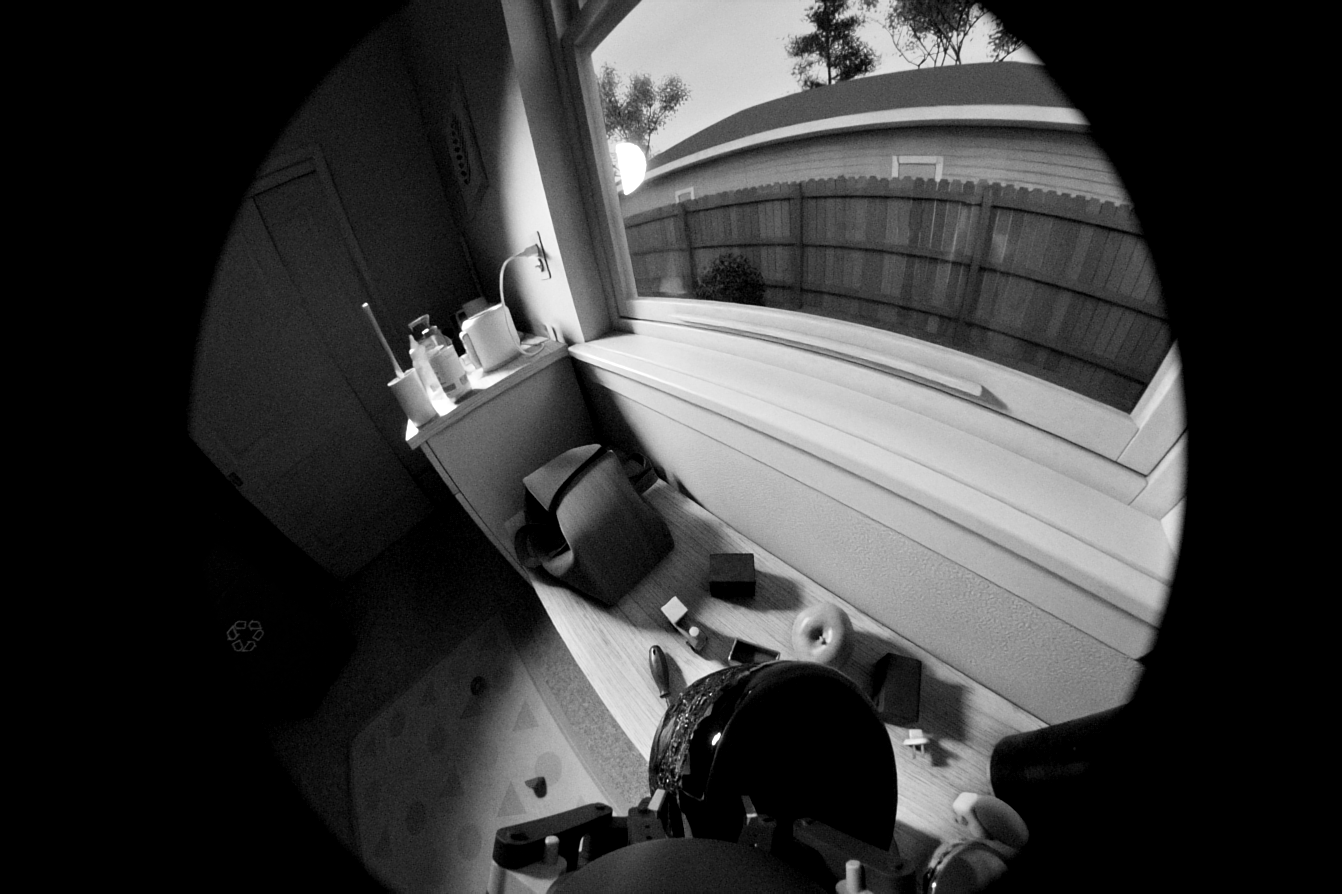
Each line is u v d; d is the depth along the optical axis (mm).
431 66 517
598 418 872
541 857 51
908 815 190
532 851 50
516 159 476
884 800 98
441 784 584
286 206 600
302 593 852
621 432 789
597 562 457
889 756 114
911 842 168
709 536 565
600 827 76
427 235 1139
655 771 144
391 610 1125
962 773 199
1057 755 117
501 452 696
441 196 1103
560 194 495
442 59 450
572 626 460
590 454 552
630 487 530
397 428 1393
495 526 742
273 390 786
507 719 776
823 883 55
